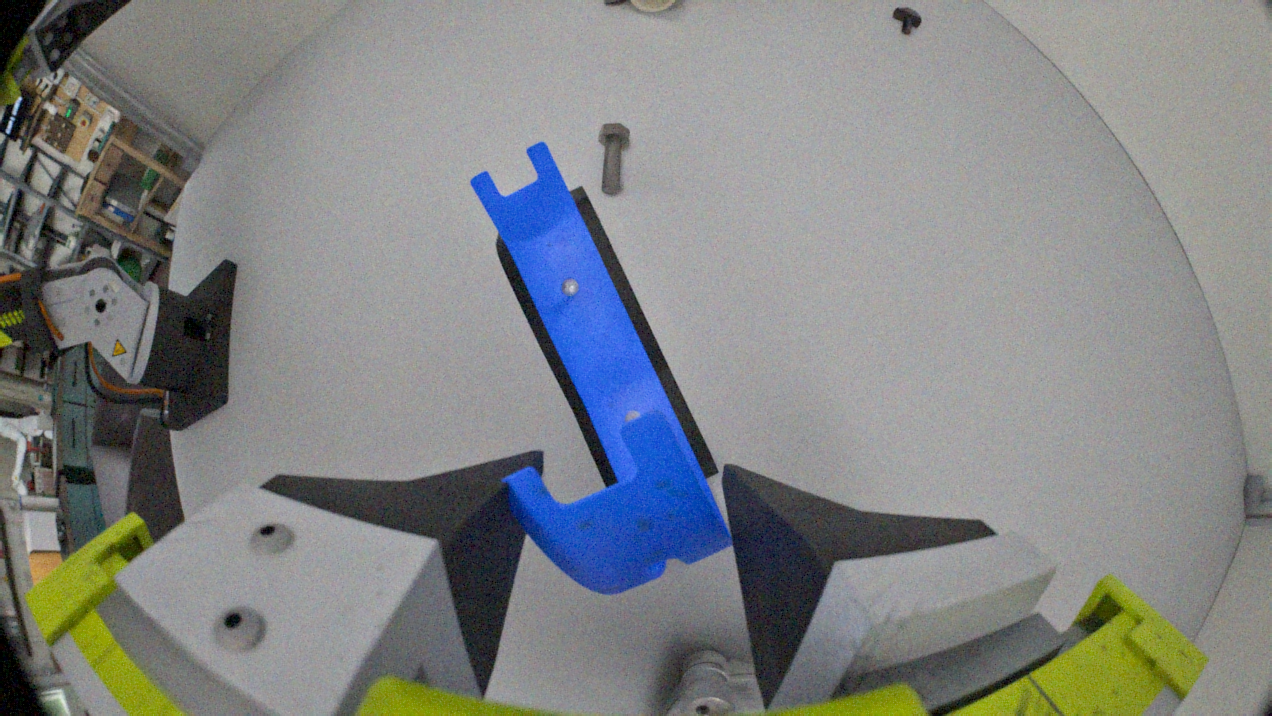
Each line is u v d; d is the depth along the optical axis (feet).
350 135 0.879
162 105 0.752
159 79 0.644
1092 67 0.612
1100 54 0.552
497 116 0.813
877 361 0.626
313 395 0.711
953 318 0.627
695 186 0.722
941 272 0.646
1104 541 0.482
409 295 0.732
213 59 0.841
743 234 0.693
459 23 0.942
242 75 1.042
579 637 0.573
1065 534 0.508
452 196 0.773
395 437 0.673
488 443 0.655
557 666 0.563
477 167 0.783
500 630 0.204
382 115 0.876
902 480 0.581
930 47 0.774
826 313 0.651
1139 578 0.431
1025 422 0.571
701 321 0.667
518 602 0.593
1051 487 0.535
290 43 1.120
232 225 0.894
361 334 0.727
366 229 0.786
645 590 0.583
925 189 0.684
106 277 0.366
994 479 0.558
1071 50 0.648
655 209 0.718
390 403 0.688
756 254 0.683
